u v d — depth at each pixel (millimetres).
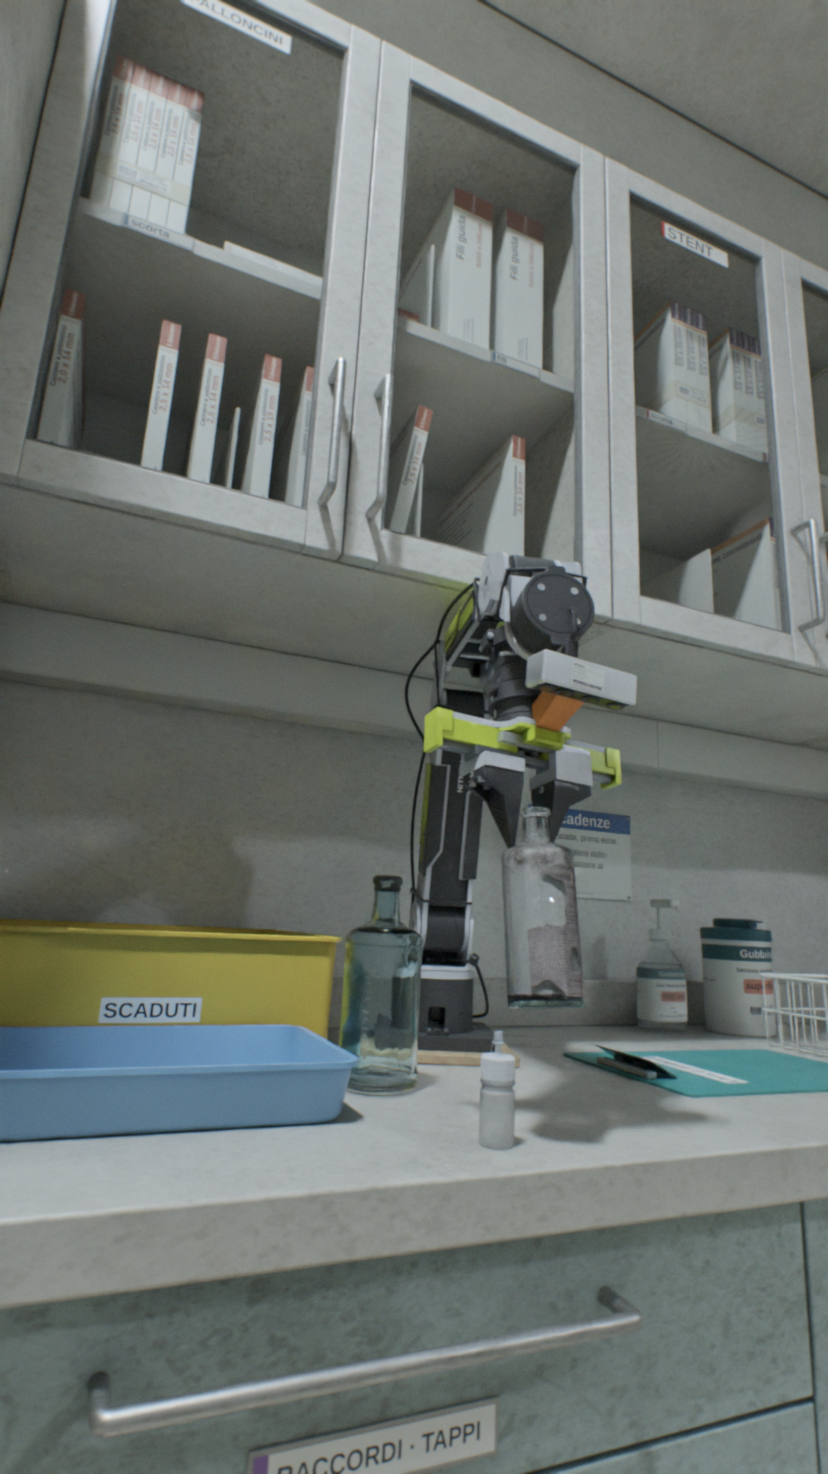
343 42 945
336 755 1153
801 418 1164
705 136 1874
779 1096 744
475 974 1171
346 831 1134
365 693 1135
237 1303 425
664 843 1371
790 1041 1142
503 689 643
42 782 983
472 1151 518
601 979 1259
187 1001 720
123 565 844
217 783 1073
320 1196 431
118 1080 512
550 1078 778
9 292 711
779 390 1156
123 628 1012
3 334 701
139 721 1047
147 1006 705
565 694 587
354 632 1009
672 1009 1161
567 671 575
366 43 960
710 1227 556
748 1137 588
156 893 1011
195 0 876
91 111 789
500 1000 1155
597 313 1029
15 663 950
